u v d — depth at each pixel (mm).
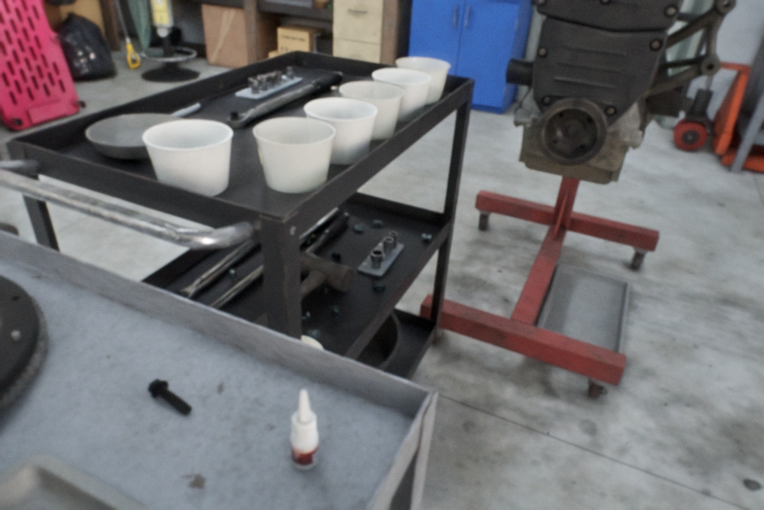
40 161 771
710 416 1554
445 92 1256
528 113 1371
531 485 1333
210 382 539
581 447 1440
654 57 1142
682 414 1555
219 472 454
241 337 570
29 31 3111
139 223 605
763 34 3351
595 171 1436
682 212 2676
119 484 440
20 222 2267
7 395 490
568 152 1281
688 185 2966
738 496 1337
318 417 509
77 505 415
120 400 514
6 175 681
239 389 533
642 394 1613
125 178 710
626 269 2201
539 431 1477
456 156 1323
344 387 537
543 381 1638
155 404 512
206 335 594
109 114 920
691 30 1169
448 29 3699
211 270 1160
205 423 496
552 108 1229
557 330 1842
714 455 1438
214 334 588
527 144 1407
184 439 480
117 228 2267
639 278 2149
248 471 456
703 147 3506
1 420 487
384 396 518
